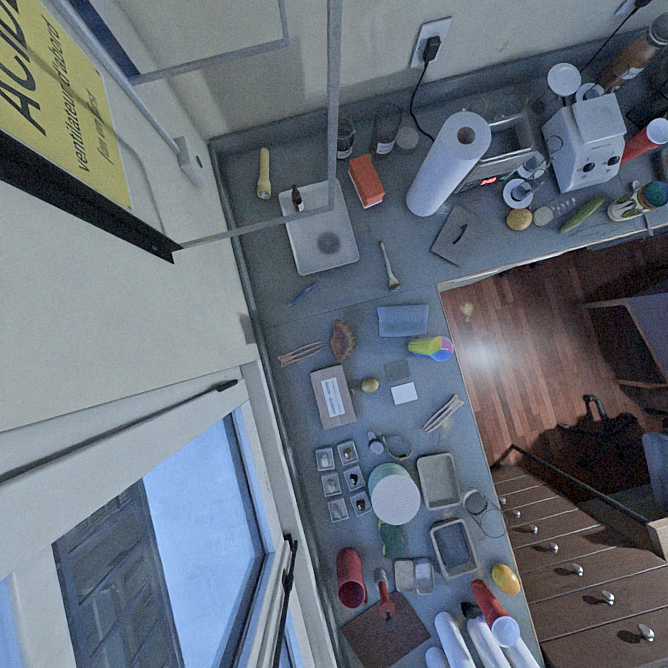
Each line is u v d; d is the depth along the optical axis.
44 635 0.162
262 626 0.386
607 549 0.909
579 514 1.067
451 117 0.509
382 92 0.687
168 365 0.297
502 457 1.590
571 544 0.957
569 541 0.970
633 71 0.690
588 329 1.626
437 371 0.717
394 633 0.683
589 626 0.723
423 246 0.733
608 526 0.987
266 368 0.672
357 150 0.745
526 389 1.609
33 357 0.165
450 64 0.659
